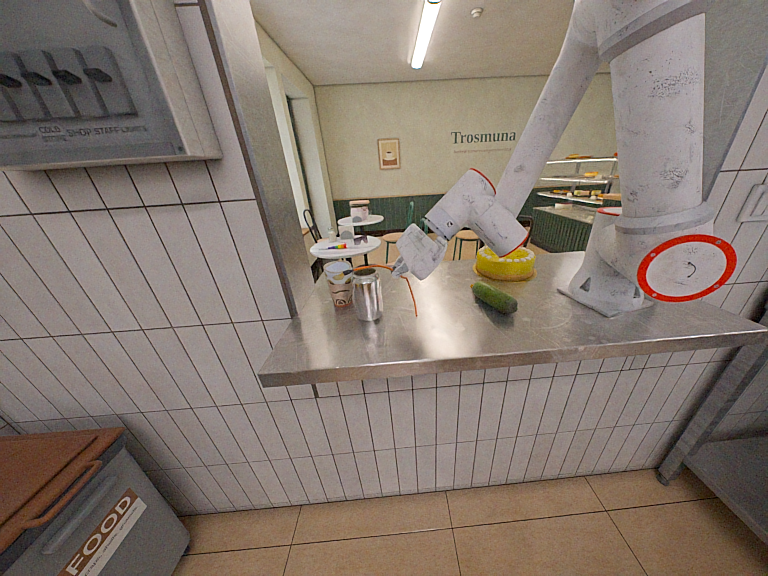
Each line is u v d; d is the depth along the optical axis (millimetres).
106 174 462
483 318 555
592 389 808
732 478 825
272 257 551
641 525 886
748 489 795
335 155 4650
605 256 503
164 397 708
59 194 472
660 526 880
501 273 724
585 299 575
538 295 637
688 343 467
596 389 807
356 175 4819
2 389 662
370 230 5284
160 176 469
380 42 2910
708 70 524
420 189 5003
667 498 952
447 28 2697
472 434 868
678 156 331
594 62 422
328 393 740
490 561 827
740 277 652
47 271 533
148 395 702
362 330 538
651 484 996
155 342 627
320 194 4477
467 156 4795
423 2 2250
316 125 4214
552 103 459
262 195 492
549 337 482
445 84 4286
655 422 909
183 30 385
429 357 450
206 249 534
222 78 414
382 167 4777
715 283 366
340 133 4503
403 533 905
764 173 537
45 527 506
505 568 810
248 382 703
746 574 765
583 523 901
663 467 980
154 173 467
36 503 507
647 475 1025
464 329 521
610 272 533
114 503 640
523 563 818
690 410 889
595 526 891
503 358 454
